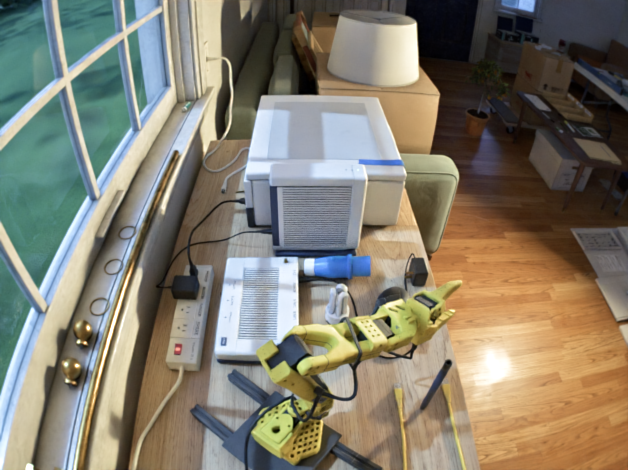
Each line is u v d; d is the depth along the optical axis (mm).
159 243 888
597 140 2288
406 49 1433
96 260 667
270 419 545
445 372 561
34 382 424
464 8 4043
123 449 577
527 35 3905
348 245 921
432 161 1542
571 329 1677
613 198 2543
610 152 2166
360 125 1071
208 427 598
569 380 1469
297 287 810
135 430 589
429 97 1479
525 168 2727
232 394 667
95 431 434
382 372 716
